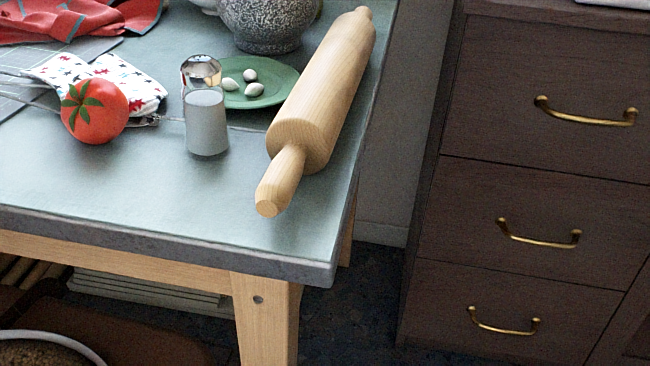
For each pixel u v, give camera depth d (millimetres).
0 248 531
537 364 1176
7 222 410
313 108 433
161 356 629
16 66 578
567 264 951
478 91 788
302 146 422
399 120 1244
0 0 749
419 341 1205
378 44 686
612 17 680
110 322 664
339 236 397
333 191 435
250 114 527
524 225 918
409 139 1270
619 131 783
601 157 814
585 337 1052
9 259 1331
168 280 509
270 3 581
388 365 1169
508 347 1113
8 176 429
